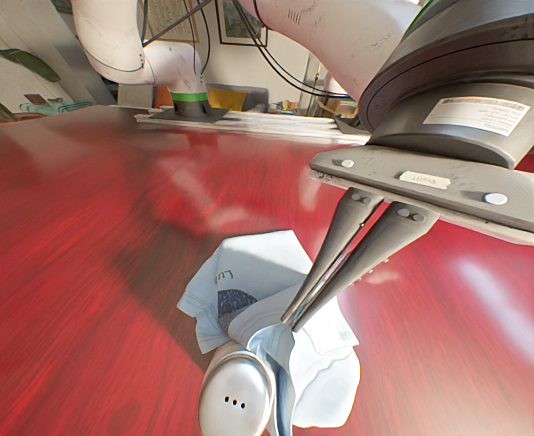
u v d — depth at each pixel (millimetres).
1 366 155
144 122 677
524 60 55
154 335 177
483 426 143
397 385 158
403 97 84
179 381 153
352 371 158
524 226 62
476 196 66
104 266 230
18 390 145
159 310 194
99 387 148
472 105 62
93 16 304
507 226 66
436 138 67
